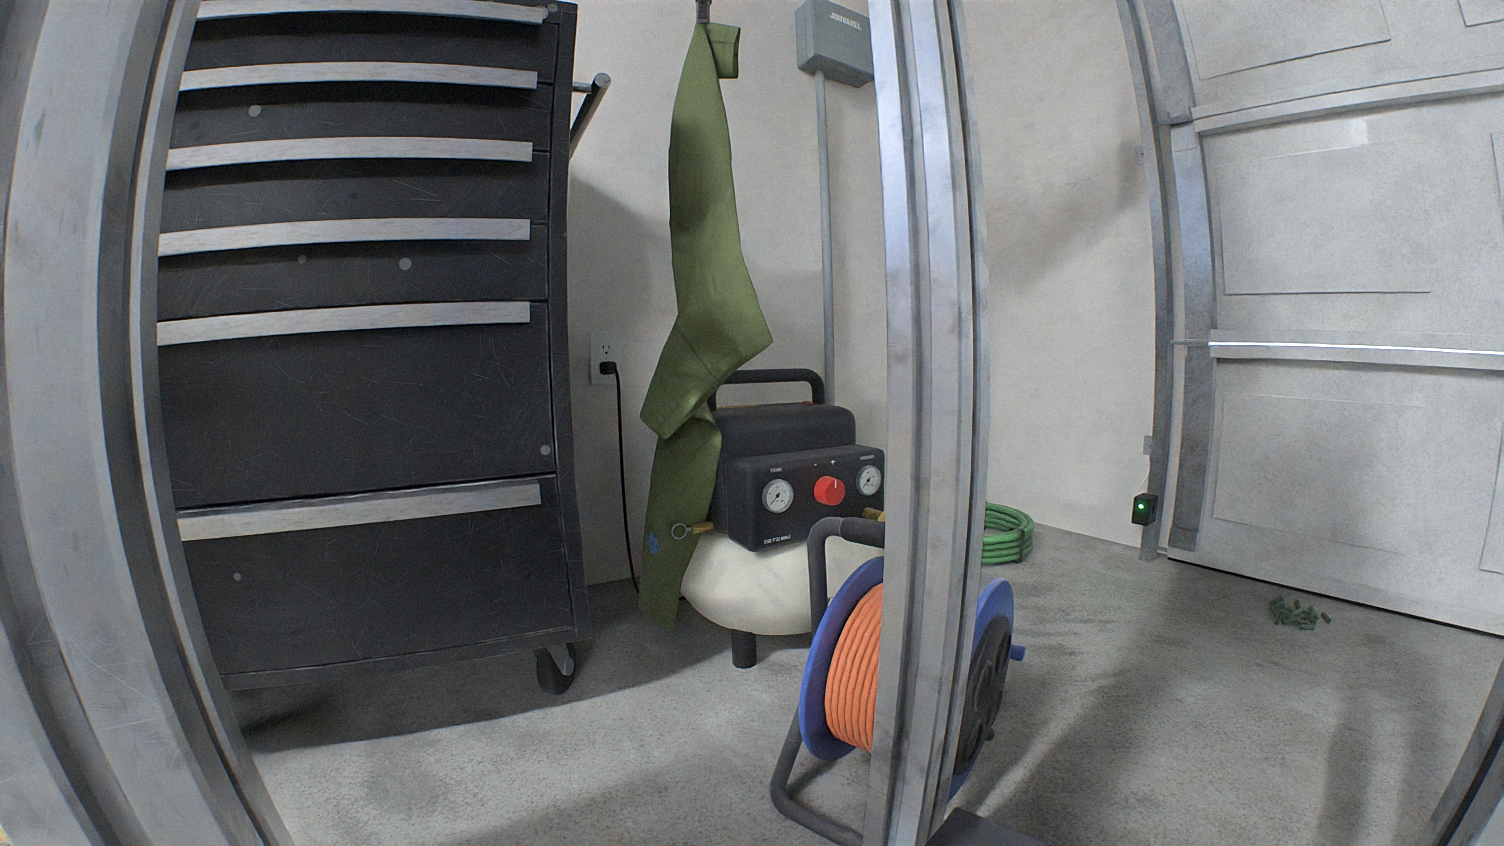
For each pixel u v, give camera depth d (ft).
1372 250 2.053
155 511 0.200
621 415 3.683
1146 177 3.468
